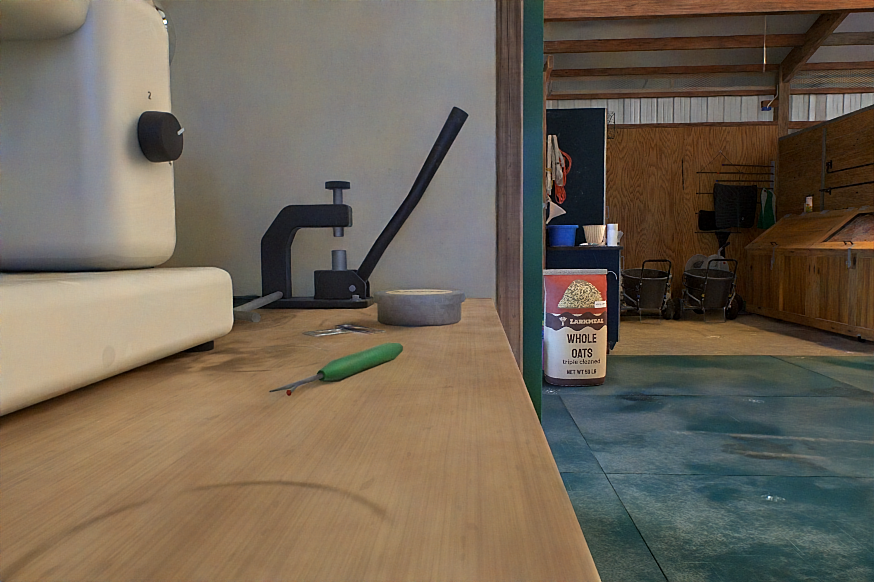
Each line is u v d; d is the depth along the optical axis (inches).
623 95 319.15
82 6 13.56
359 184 35.03
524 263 40.45
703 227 313.79
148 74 15.51
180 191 35.71
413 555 5.53
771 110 318.08
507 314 35.01
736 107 319.06
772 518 73.40
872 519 72.93
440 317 21.59
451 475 7.46
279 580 5.13
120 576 5.21
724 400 129.18
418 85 34.42
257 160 35.30
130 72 14.69
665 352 187.48
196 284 15.31
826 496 79.67
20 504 6.71
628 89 318.97
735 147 313.73
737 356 179.94
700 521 72.75
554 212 181.79
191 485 7.21
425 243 35.03
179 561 5.46
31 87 13.86
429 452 8.30
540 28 39.31
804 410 120.92
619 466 91.06
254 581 5.12
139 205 15.07
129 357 12.29
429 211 34.89
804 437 104.04
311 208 28.42
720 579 60.11
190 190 35.67
